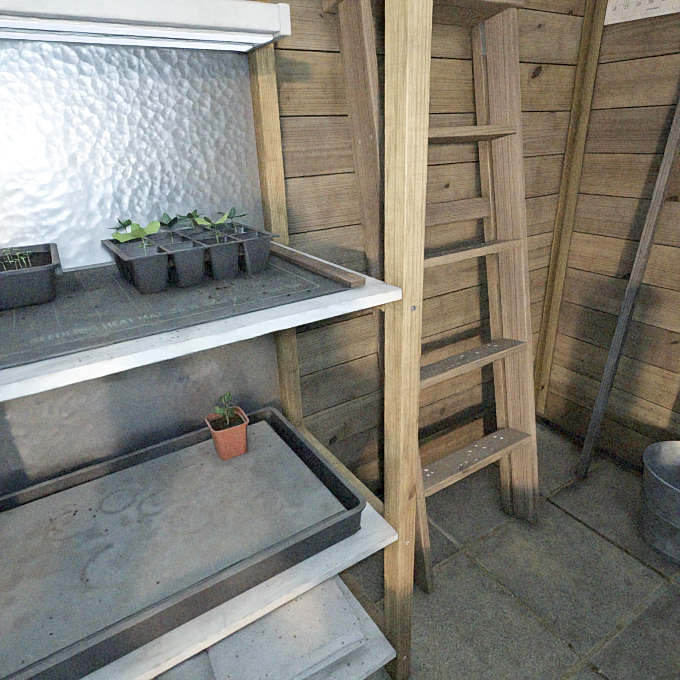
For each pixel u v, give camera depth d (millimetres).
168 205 884
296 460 940
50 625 637
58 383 454
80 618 645
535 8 1223
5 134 727
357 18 873
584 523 1375
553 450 1688
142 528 790
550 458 1648
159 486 884
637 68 1278
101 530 789
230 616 692
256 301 609
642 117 1296
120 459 943
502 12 1060
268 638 921
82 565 725
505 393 1322
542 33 1261
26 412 866
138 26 551
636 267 1318
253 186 959
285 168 998
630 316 1360
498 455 1216
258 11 595
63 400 893
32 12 485
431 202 1241
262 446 986
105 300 636
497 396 1336
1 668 587
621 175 1376
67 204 799
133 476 913
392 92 577
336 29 963
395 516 821
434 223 1115
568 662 1021
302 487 867
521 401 1281
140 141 827
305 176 1046
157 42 627
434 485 1112
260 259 729
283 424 1047
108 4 514
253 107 906
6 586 696
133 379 952
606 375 1426
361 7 858
